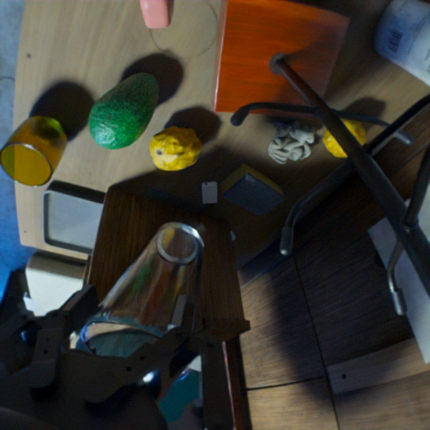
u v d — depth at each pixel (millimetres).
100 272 338
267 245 651
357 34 268
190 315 158
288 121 373
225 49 245
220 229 521
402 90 331
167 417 266
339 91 335
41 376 83
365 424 310
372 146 139
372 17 248
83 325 157
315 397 409
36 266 584
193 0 234
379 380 299
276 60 256
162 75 302
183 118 355
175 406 281
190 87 319
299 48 247
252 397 548
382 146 422
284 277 590
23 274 2158
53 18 223
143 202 460
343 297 437
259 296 648
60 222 498
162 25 132
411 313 294
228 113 355
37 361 93
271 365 535
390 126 130
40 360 94
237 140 394
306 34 234
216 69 277
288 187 489
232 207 520
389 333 338
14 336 112
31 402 77
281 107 177
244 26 227
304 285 530
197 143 346
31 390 82
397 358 290
